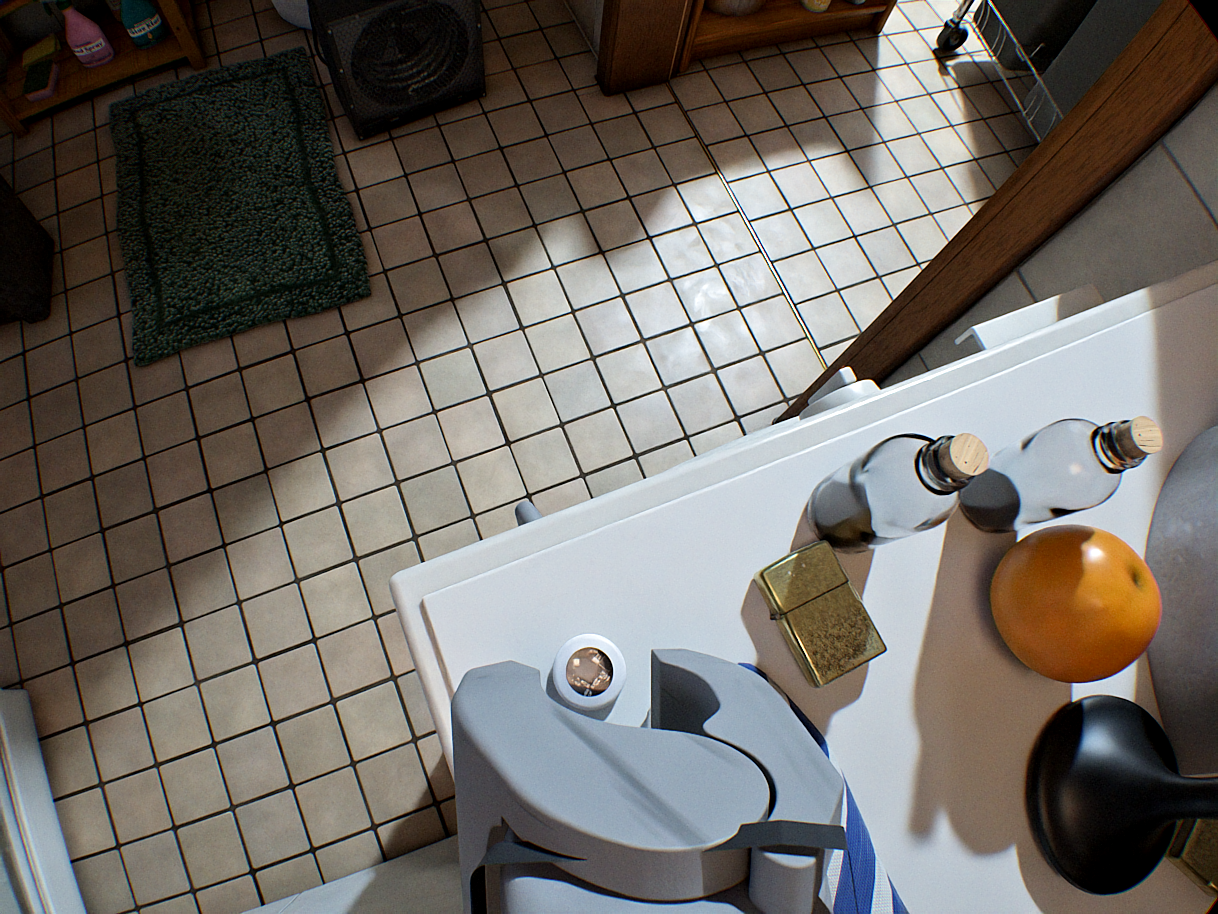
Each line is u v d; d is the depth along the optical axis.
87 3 1.358
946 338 0.785
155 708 1.039
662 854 0.107
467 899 0.164
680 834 0.111
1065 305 0.467
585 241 1.334
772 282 1.334
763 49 1.522
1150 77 0.416
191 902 0.958
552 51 1.478
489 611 0.292
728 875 0.110
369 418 1.202
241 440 1.177
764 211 1.382
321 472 1.169
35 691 1.029
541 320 1.279
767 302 1.320
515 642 0.289
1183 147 0.437
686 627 0.295
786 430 0.329
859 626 0.285
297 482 1.161
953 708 0.291
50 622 1.064
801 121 1.463
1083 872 0.260
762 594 0.297
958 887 0.269
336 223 1.299
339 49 1.155
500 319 1.274
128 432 1.167
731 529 0.309
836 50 1.540
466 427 1.208
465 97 1.397
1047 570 0.259
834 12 1.458
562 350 1.263
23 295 1.132
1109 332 0.355
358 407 1.207
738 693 0.166
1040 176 0.551
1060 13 1.228
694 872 0.108
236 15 1.470
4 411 1.163
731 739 0.143
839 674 0.279
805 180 1.413
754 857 0.107
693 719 0.185
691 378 1.264
